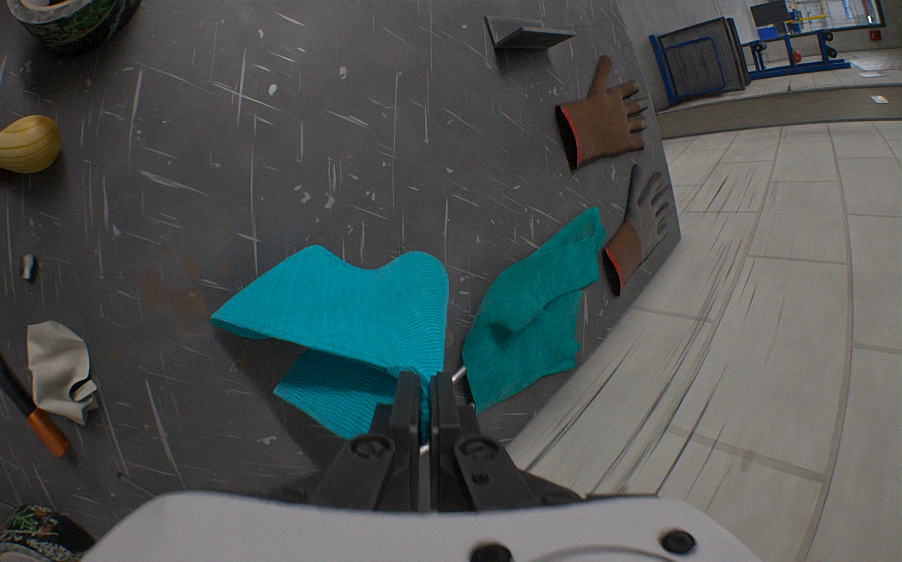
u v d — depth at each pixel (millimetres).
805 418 242
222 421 233
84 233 165
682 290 531
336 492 56
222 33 206
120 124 173
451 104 331
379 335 153
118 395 183
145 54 174
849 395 222
